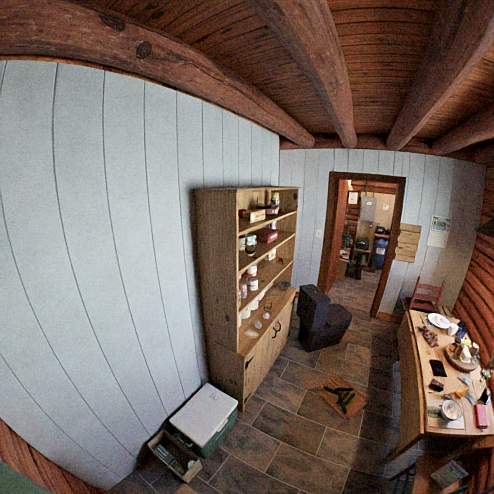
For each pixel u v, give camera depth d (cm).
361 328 250.6
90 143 62.9
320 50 52.3
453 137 113.5
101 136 65.7
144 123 80.0
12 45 22.1
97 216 71.6
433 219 193.5
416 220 208.2
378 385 160.5
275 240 173.2
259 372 164.4
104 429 77.5
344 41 63.1
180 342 124.6
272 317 167.5
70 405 63.1
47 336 57.5
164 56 62.2
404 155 197.3
